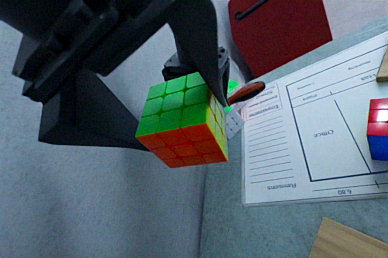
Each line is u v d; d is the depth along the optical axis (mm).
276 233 259
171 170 354
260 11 941
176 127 124
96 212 226
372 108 226
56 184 204
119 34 76
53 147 214
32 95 91
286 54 1078
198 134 127
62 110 106
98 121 123
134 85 356
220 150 142
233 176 362
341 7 1850
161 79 434
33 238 175
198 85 141
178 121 127
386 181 221
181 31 83
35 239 176
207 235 322
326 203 245
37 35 89
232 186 350
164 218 302
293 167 299
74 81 127
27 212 178
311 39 1003
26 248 169
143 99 362
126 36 78
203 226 337
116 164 269
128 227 250
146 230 269
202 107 125
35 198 186
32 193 186
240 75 1087
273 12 937
